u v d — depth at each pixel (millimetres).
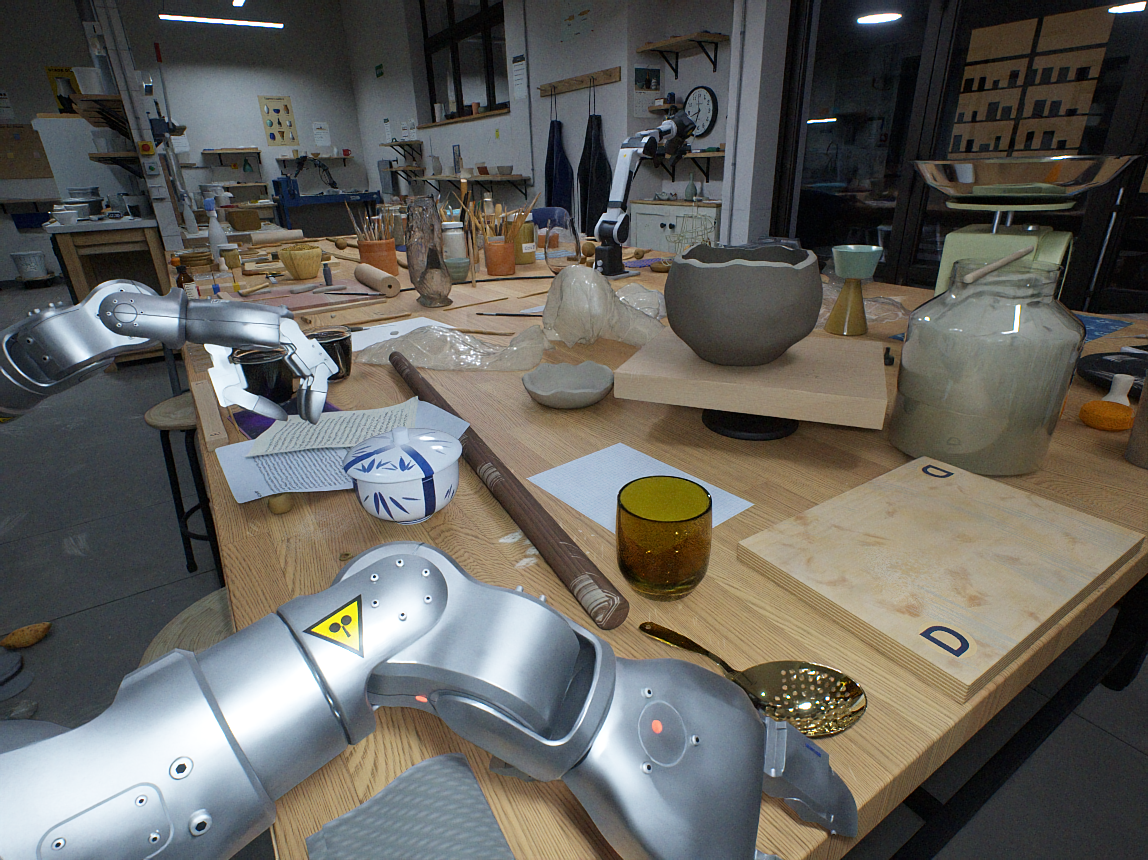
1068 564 505
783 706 403
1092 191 2197
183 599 1784
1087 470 687
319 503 674
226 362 547
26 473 2589
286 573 558
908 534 552
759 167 3212
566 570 510
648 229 4011
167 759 180
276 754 199
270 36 7777
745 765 259
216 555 1699
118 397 3453
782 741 290
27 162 6940
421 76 6694
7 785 164
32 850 161
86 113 4188
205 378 1103
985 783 1011
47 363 477
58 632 1670
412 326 1414
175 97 7466
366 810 342
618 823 232
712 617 486
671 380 737
